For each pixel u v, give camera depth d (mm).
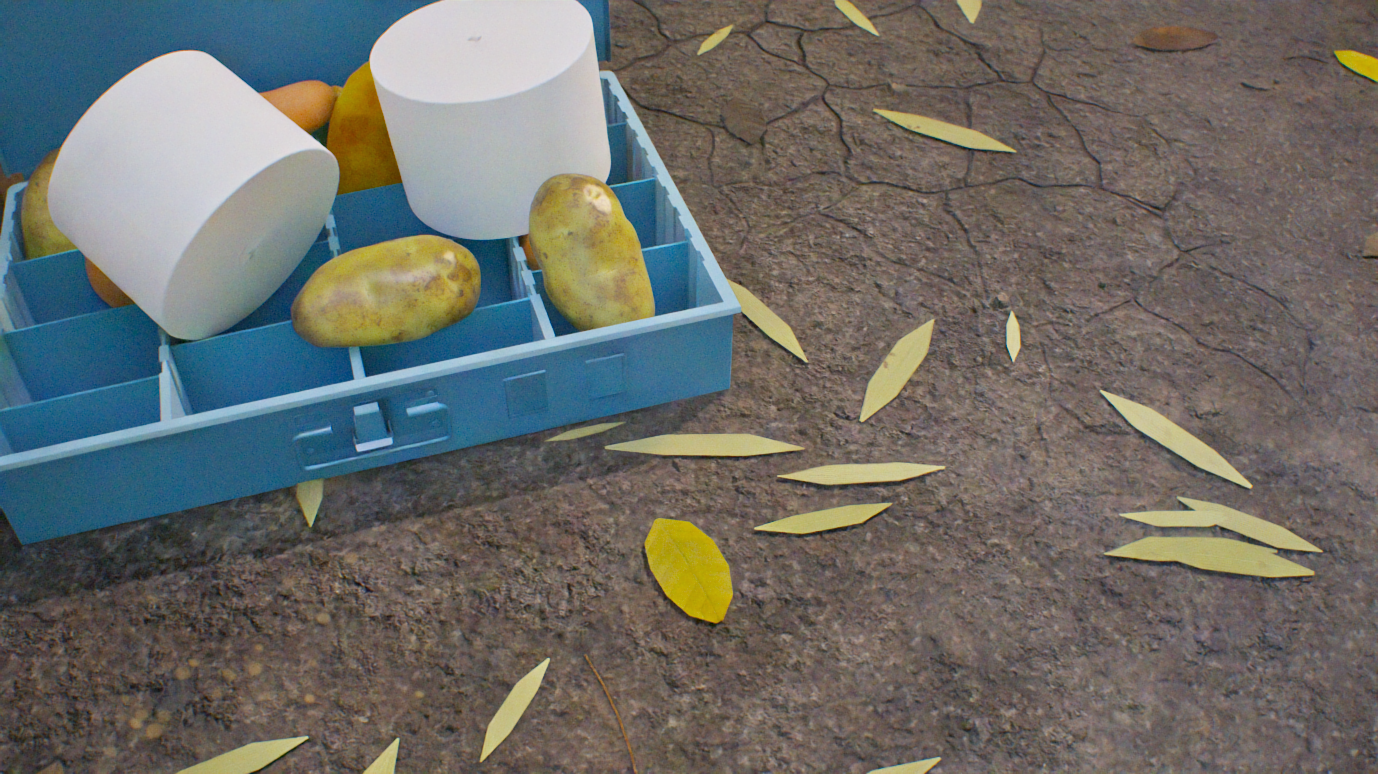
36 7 757
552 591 660
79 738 588
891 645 638
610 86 887
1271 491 711
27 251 778
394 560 673
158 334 746
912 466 723
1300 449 735
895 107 995
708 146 952
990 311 821
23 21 759
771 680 623
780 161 939
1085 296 833
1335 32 1115
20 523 661
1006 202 907
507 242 775
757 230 879
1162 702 611
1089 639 639
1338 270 858
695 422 748
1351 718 600
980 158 946
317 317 666
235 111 658
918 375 778
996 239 876
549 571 670
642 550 680
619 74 1025
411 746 593
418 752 591
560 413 737
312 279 677
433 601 654
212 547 676
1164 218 897
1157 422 748
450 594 658
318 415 678
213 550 675
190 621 641
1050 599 658
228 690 612
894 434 743
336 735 596
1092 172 936
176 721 598
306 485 707
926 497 708
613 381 732
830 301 827
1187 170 942
